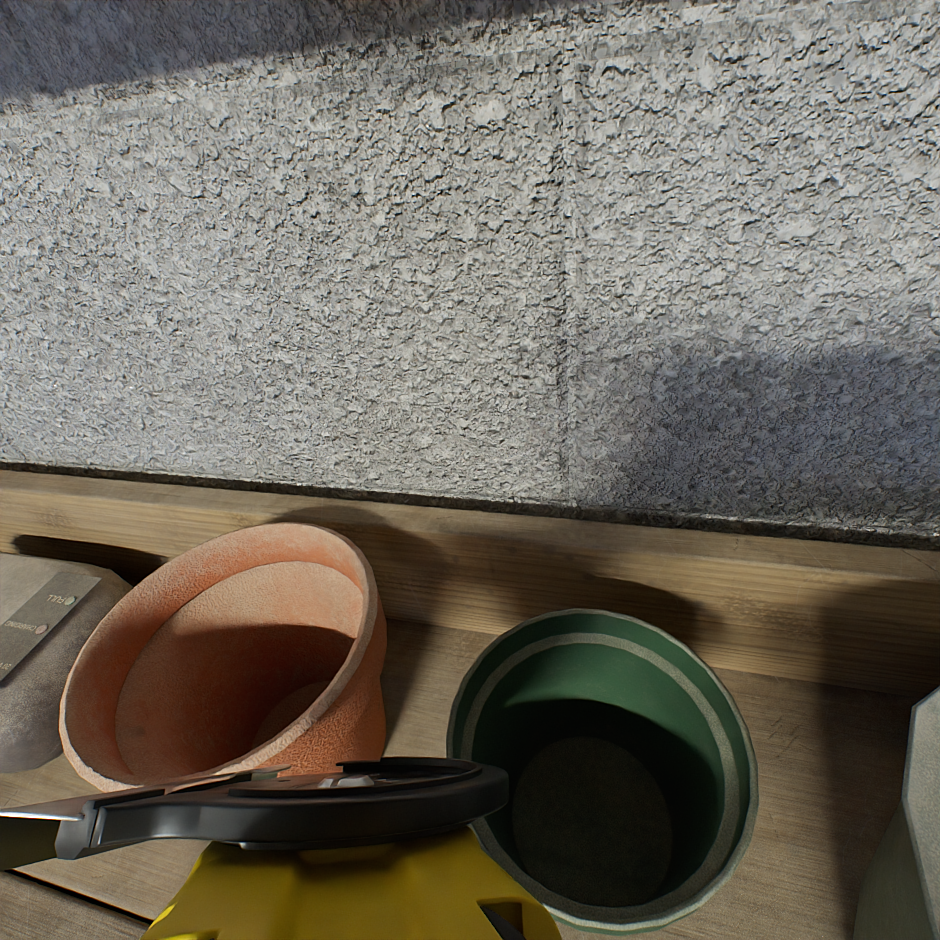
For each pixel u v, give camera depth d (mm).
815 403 214
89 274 261
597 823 233
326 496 330
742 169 169
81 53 194
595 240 193
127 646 224
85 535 360
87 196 232
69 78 201
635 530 249
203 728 246
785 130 160
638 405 234
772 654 264
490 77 169
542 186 186
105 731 197
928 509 233
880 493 233
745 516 262
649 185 178
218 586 257
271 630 274
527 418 253
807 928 200
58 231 248
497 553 264
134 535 343
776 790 236
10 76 206
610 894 213
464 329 230
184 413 312
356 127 188
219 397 296
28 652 271
